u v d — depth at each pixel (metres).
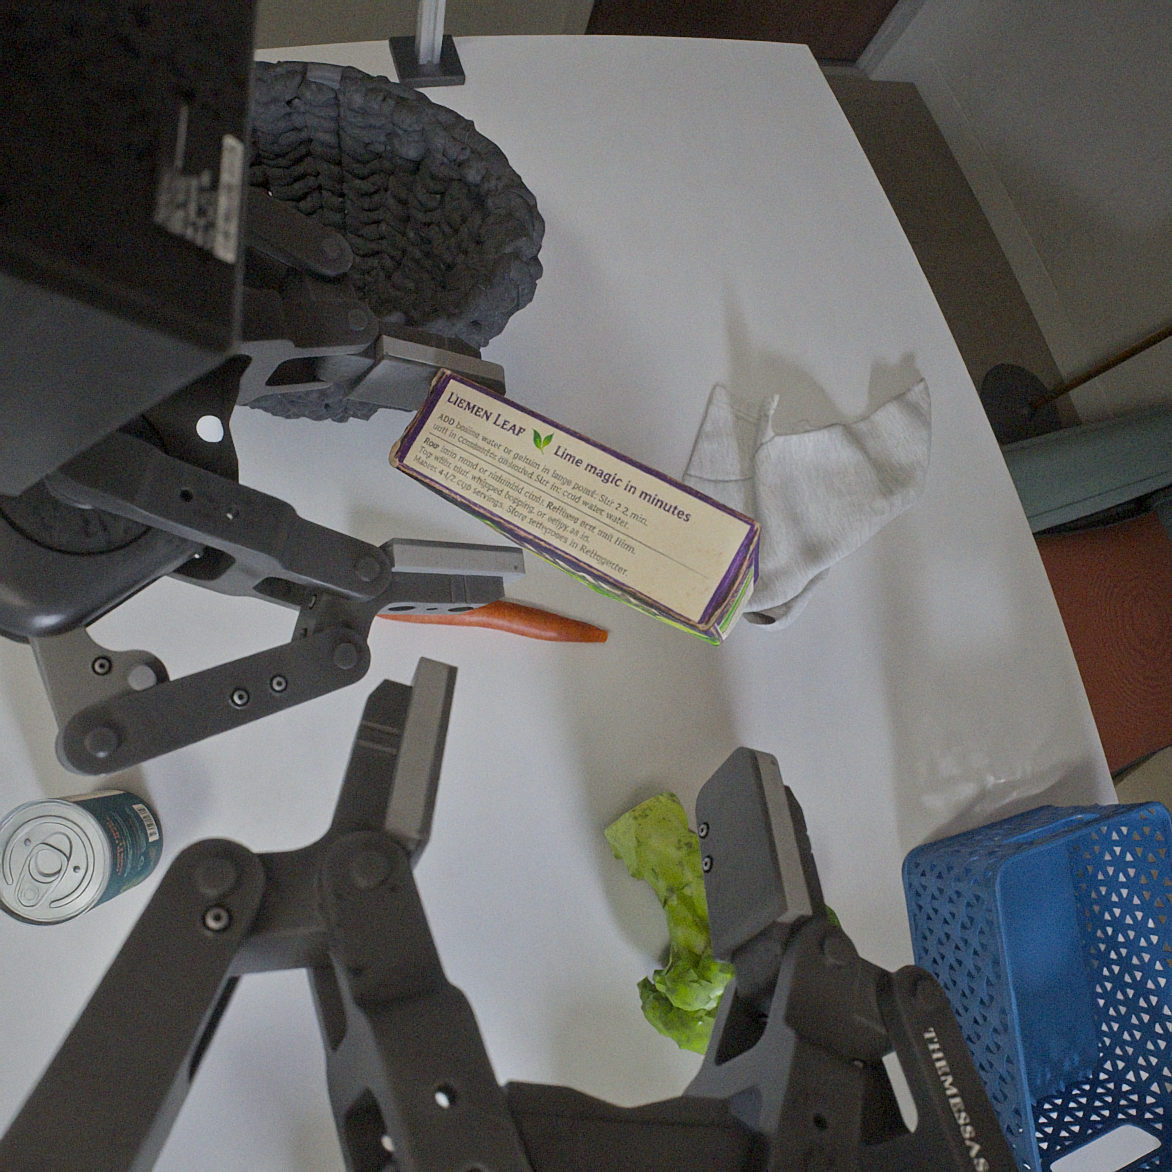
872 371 0.666
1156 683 0.985
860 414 0.651
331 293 0.165
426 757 0.110
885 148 1.877
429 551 0.164
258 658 0.132
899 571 0.625
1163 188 1.464
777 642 0.580
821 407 0.641
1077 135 1.607
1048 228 1.765
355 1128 0.086
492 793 0.500
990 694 0.625
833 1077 0.089
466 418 0.172
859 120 1.877
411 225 0.462
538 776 0.511
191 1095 0.408
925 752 0.594
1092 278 1.695
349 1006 0.080
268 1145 0.413
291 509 0.139
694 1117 0.085
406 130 0.390
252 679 0.131
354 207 0.462
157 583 0.472
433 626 0.515
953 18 1.769
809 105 0.733
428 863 0.480
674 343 0.615
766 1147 0.080
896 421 0.640
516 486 0.167
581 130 0.644
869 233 0.709
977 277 1.852
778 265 0.665
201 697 0.124
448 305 0.367
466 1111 0.070
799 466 0.597
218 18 0.060
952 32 1.823
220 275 0.057
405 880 0.093
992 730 0.617
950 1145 0.092
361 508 0.519
